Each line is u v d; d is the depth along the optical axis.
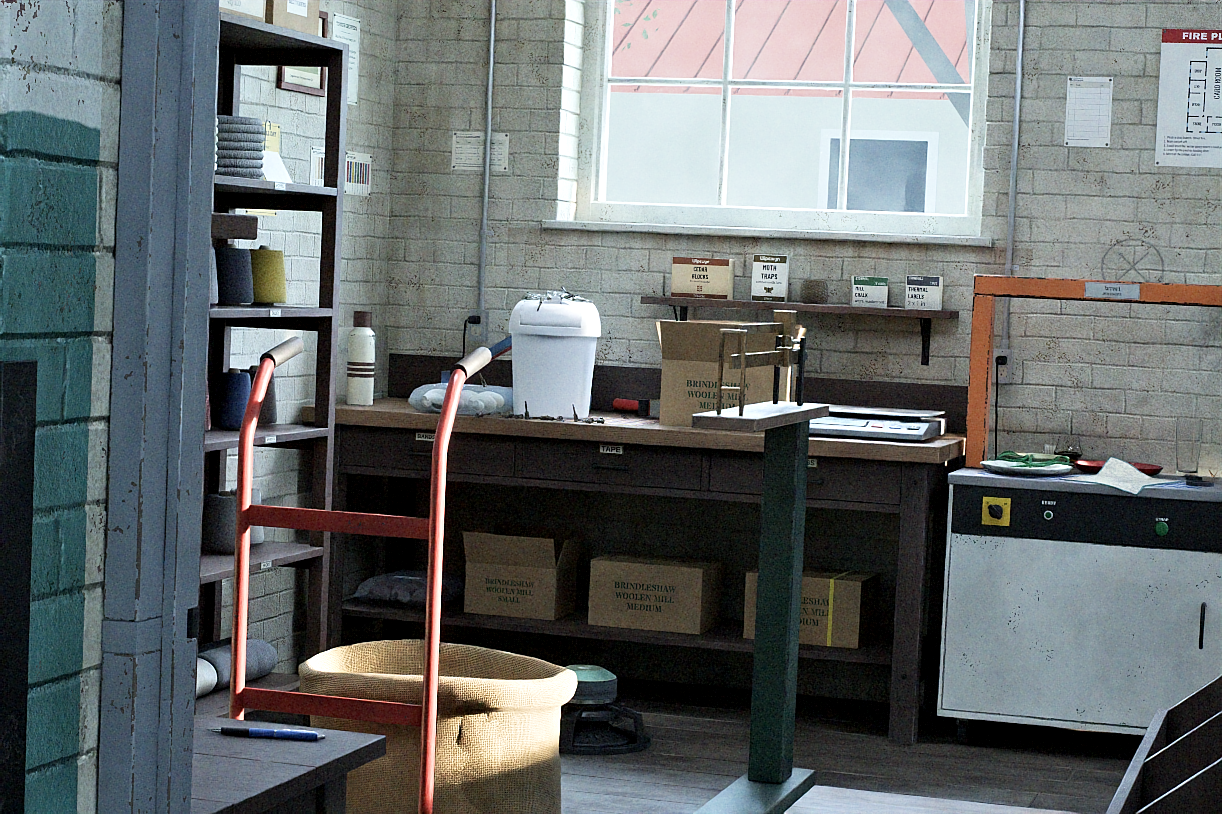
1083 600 6.931
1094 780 6.682
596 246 7.996
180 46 2.164
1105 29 7.481
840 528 7.794
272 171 6.772
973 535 7.016
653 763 6.652
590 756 6.709
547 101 8.025
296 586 7.667
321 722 4.421
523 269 8.075
